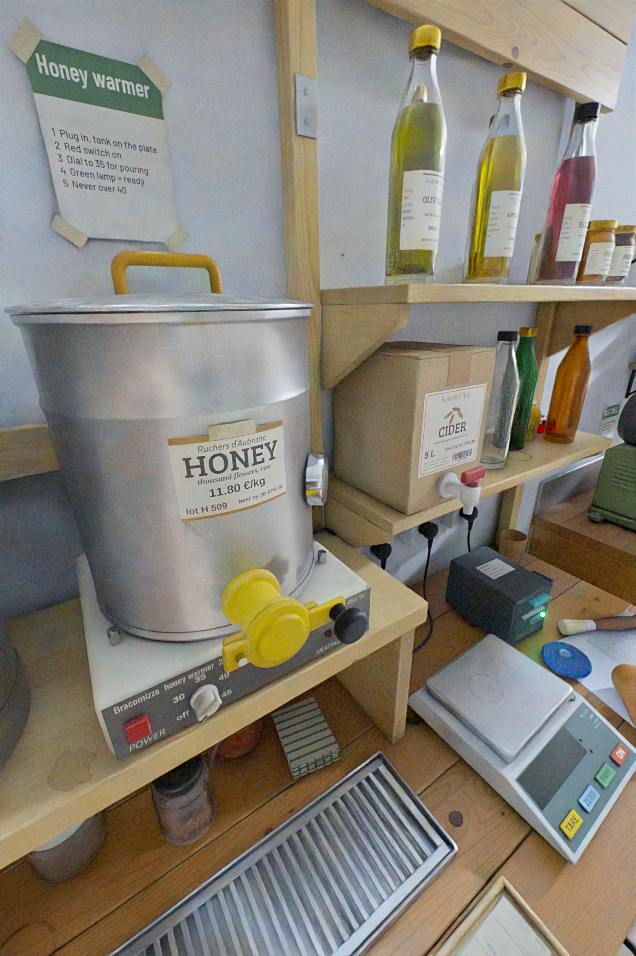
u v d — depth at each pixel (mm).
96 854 561
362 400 639
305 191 550
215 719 412
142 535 349
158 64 461
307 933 483
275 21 495
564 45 690
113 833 583
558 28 671
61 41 414
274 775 651
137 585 374
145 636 397
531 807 558
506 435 947
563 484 1389
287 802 615
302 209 555
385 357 573
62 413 321
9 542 533
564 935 481
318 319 623
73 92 425
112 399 302
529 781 582
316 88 516
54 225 450
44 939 485
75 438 328
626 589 1167
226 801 618
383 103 621
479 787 630
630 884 523
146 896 519
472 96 705
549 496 1358
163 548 353
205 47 480
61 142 432
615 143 967
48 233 456
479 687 694
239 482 351
